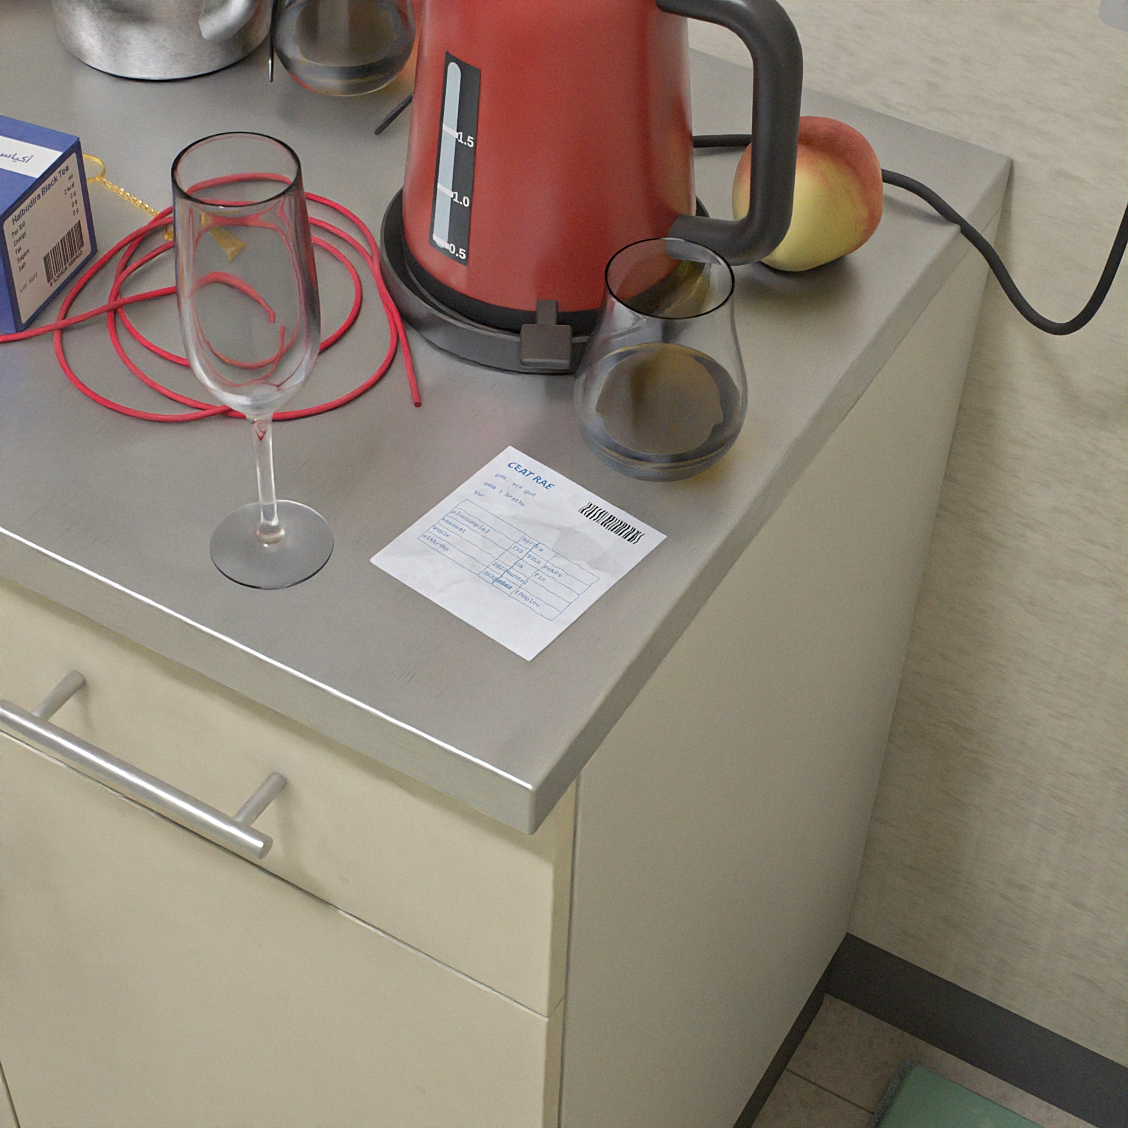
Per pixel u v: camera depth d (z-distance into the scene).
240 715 1.048
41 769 1.200
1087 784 1.553
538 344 1.053
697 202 1.171
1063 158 1.237
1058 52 1.196
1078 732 1.524
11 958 1.397
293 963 1.187
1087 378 1.326
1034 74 1.213
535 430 1.069
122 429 1.059
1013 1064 1.813
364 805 1.040
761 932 1.480
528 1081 1.130
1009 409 1.373
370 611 0.979
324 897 1.120
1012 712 1.546
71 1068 1.464
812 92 1.291
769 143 1.017
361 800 1.039
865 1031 1.866
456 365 1.102
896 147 1.253
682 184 1.085
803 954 1.666
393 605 0.982
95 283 1.139
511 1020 1.098
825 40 1.271
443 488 1.037
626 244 1.070
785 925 1.550
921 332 1.215
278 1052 1.272
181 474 1.038
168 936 1.250
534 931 1.031
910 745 1.627
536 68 0.998
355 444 1.057
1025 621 1.483
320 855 1.094
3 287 1.083
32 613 1.093
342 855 1.082
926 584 1.511
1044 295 1.304
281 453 1.051
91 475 1.036
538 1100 1.137
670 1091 1.412
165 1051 1.360
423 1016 1.146
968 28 1.216
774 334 1.128
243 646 0.961
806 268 1.152
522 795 0.915
